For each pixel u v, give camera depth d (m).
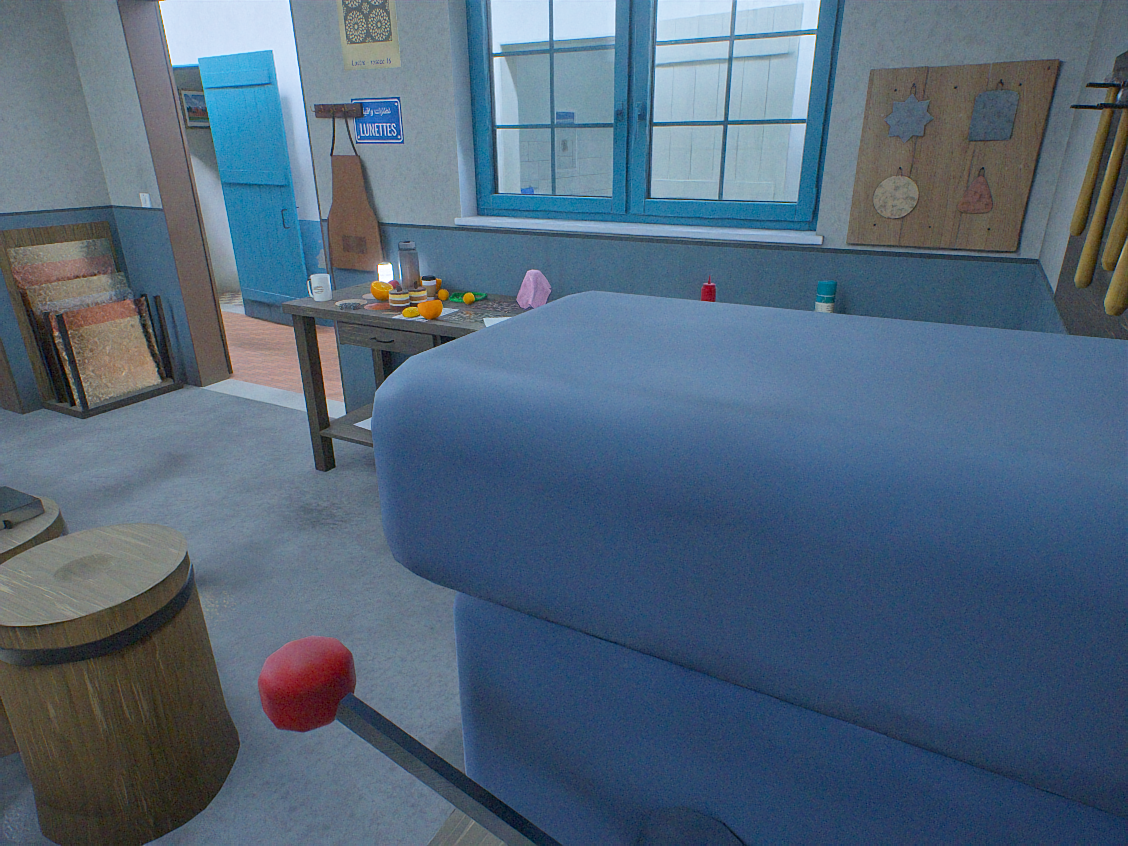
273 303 6.251
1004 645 0.122
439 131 3.231
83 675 1.500
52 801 1.640
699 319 0.216
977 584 0.121
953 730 0.132
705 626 0.150
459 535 0.176
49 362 4.221
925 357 0.177
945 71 2.269
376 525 3.023
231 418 4.203
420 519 0.180
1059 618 0.116
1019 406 0.145
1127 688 0.115
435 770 0.182
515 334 0.201
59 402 4.318
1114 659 0.114
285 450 3.763
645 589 0.154
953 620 0.124
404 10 3.114
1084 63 2.127
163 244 4.422
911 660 0.130
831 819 0.169
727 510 0.139
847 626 0.134
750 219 2.837
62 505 3.218
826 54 2.512
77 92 4.265
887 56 2.345
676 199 2.964
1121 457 0.122
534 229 3.168
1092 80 1.932
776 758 0.171
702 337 0.197
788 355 0.180
